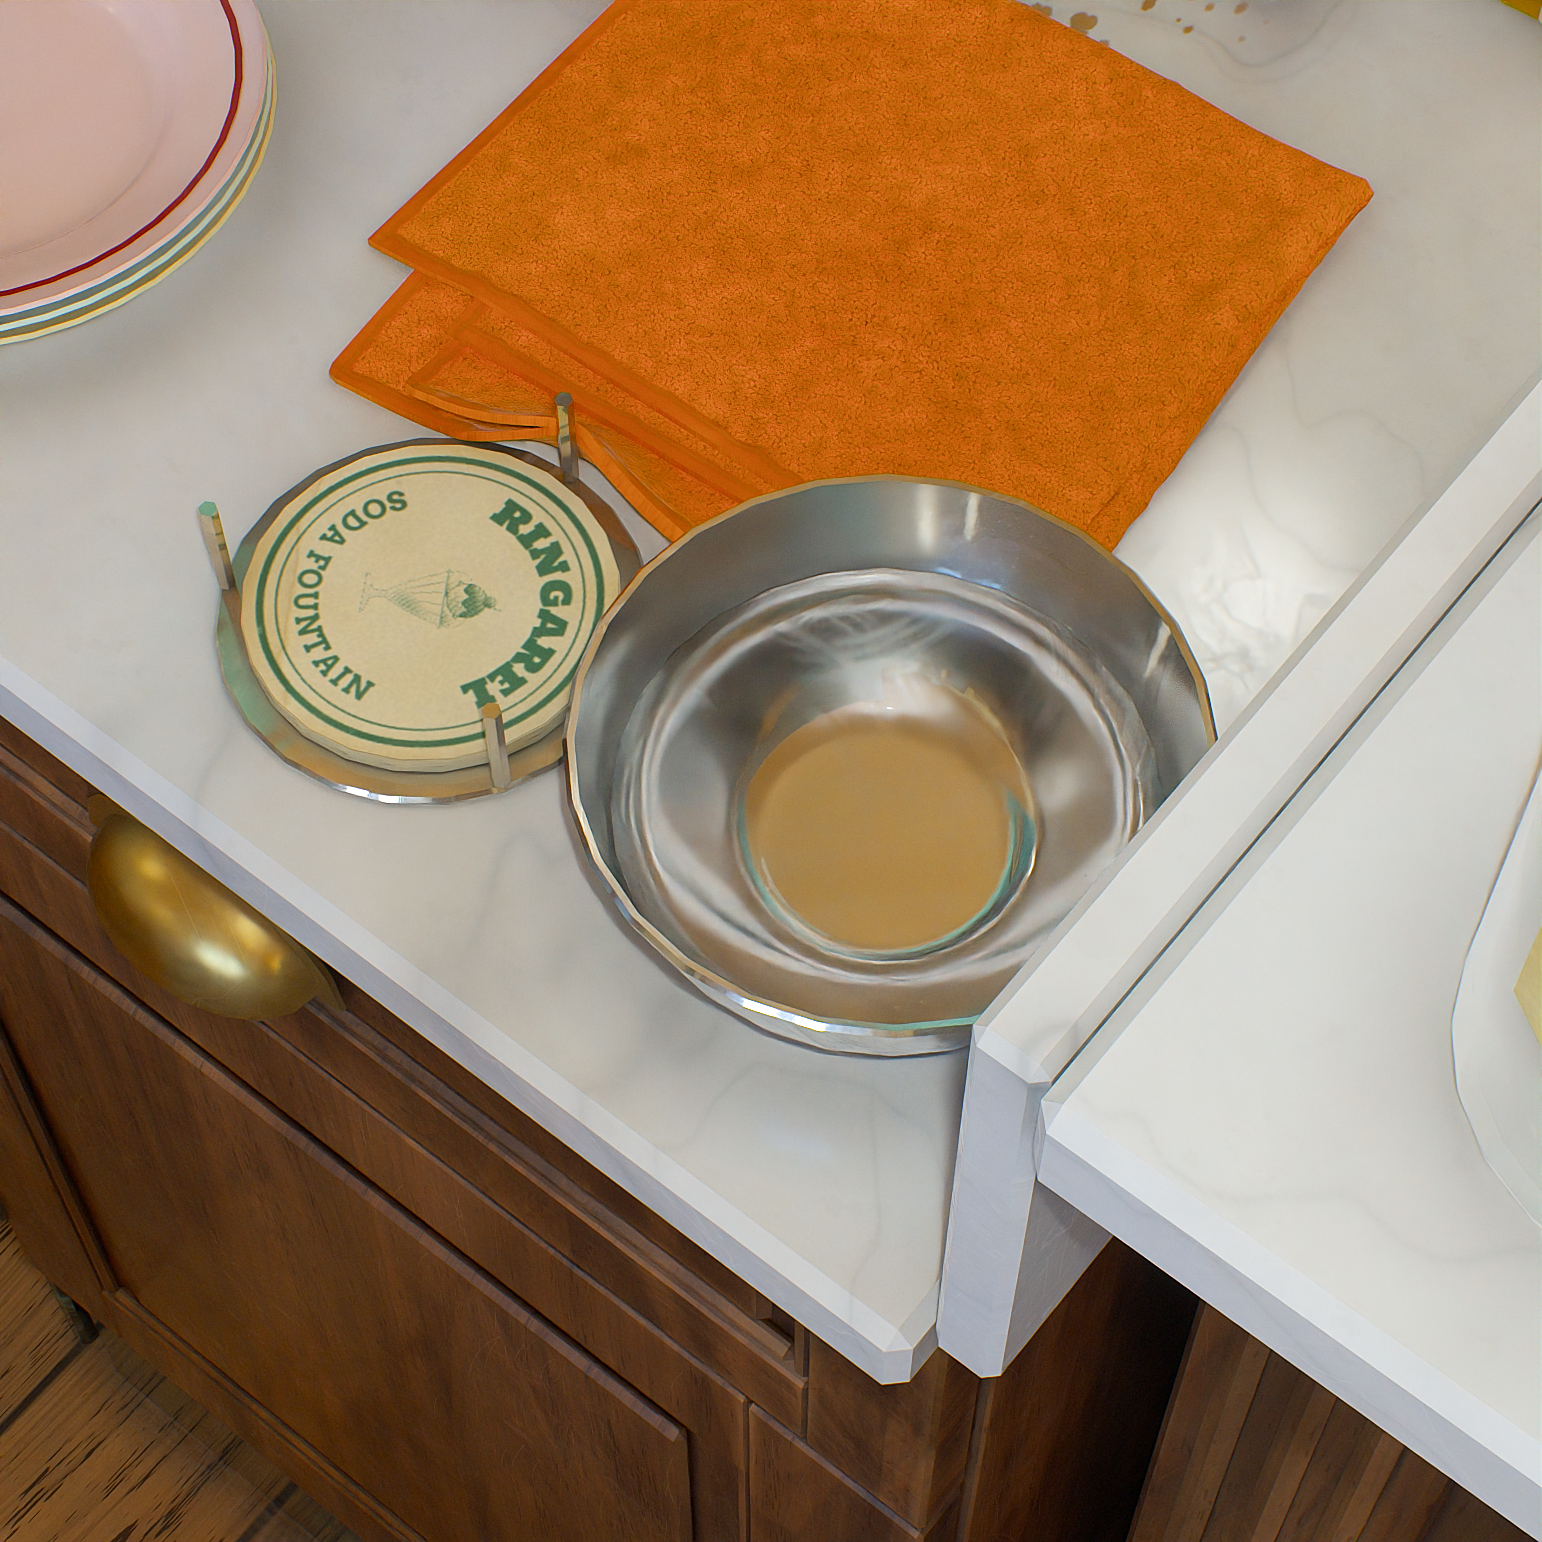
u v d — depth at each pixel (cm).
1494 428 66.5
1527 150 90.6
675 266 87.3
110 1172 130.3
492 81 91.9
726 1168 75.4
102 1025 113.4
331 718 80.3
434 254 88.1
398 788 80.1
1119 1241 88.1
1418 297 88.0
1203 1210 57.7
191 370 86.8
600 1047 76.9
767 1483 97.6
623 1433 105.6
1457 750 62.3
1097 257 87.5
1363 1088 58.8
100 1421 168.0
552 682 80.8
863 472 84.0
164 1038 109.2
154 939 90.6
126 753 81.0
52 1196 141.1
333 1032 94.3
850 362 85.7
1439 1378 56.2
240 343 87.3
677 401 85.1
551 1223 93.3
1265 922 60.5
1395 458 85.4
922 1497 88.3
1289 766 62.4
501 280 87.1
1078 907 61.1
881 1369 74.7
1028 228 88.0
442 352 86.4
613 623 76.1
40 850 102.2
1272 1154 58.2
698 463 84.4
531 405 85.1
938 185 88.7
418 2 93.3
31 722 83.1
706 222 88.1
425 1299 110.5
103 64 90.0
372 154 90.5
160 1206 128.6
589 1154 77.8
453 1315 109.5
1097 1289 89.6
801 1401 89.5
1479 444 66.3
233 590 83.0
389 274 88.4
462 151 90.2
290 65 92.2
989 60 90.8
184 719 81.4
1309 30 92.8
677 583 77.6
